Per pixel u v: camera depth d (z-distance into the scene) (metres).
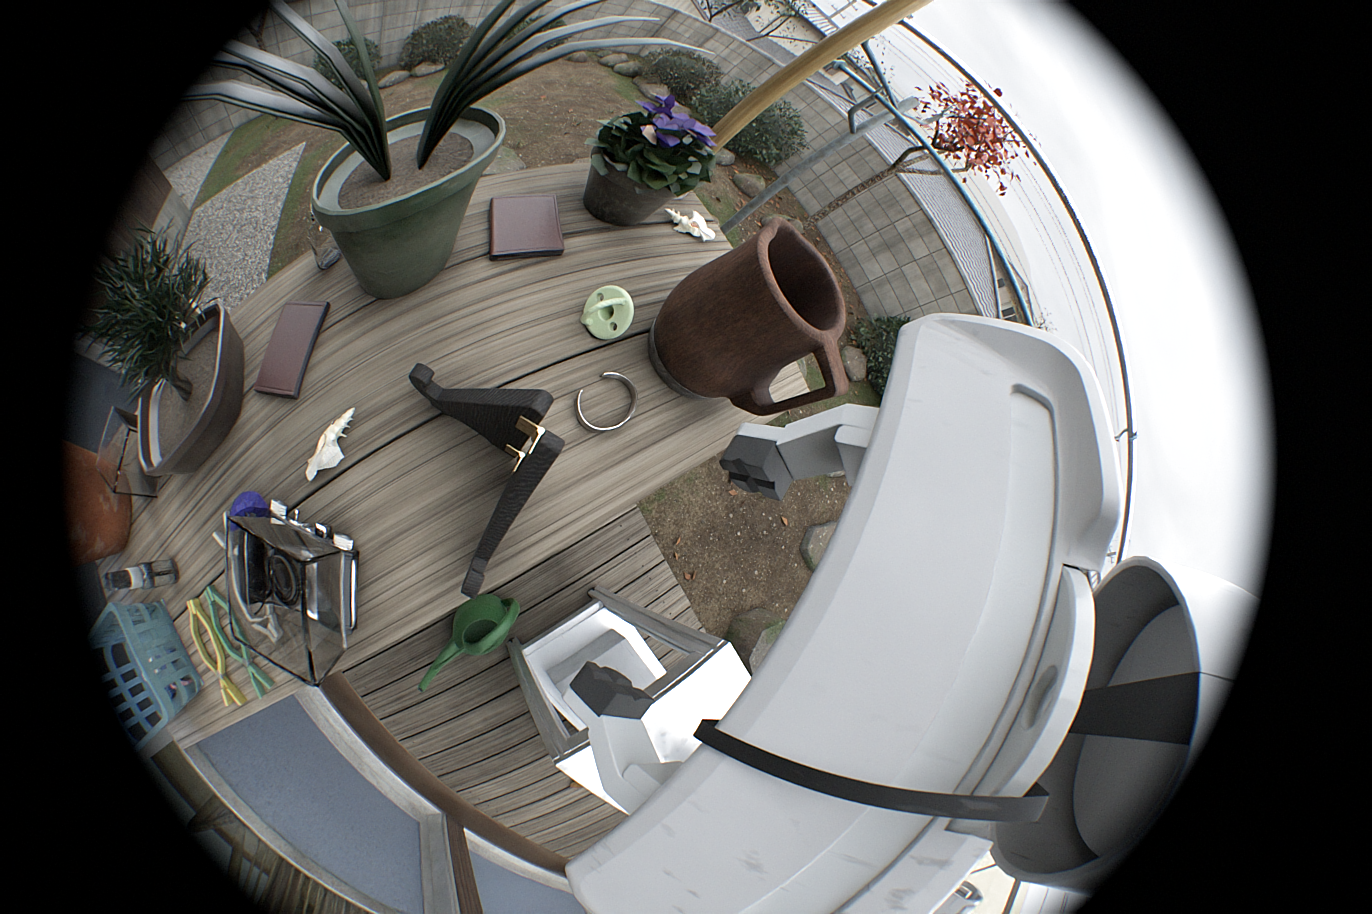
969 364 0.068
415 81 0.903
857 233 2.614
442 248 0.231
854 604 0.057
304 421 0.191
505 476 0.293
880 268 2.640
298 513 0.169
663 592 1.201
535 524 0.300
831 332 0.260
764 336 0.264
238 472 0.128
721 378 0.317
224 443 0.113
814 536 2.038
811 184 2.633
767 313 0.245
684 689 0.481
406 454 0.250
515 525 0.291
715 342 0.292
